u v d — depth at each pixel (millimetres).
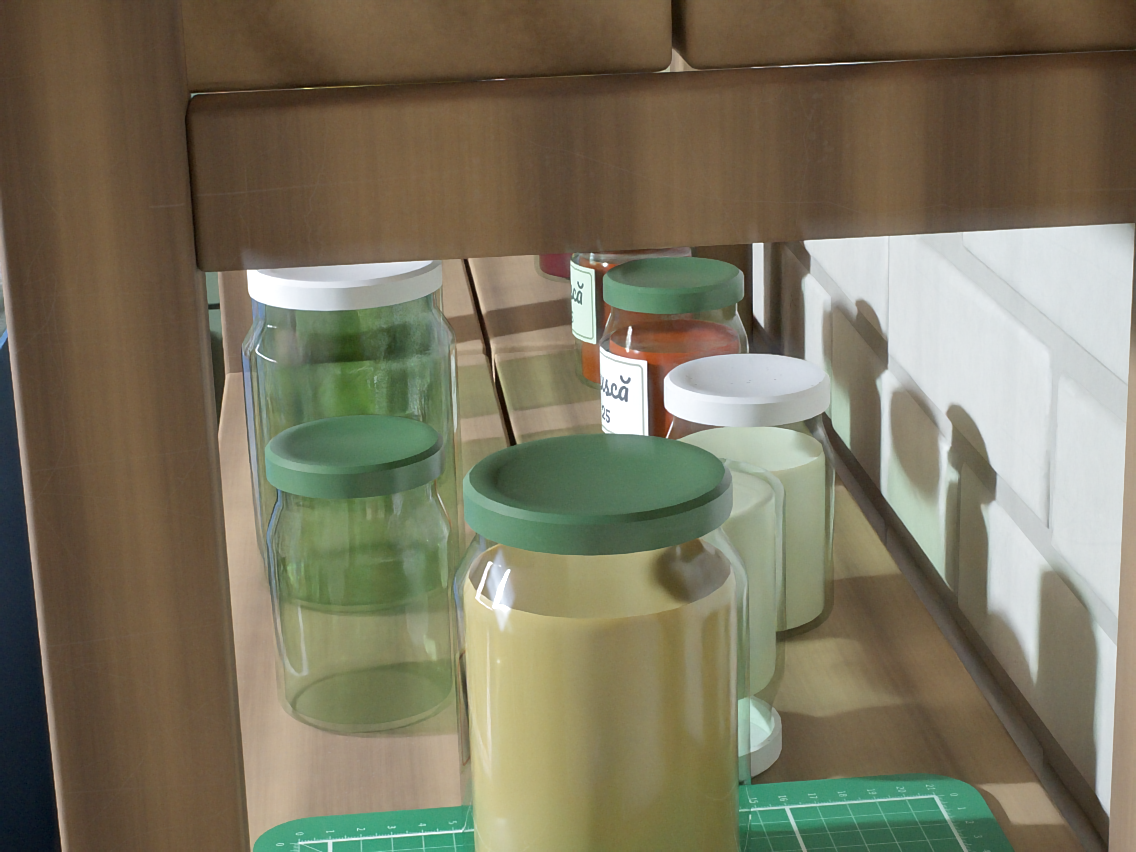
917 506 1033
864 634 926
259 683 899
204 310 523
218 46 511
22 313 495
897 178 514
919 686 878
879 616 944
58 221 490
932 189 515
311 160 500
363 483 822
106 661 520
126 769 528
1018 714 898
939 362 976
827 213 515
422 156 502
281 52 513
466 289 1470
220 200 501
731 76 516
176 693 524
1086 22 528
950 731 840
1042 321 837
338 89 515
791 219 514
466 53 517
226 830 535
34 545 511
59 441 504
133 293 497
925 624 934
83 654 519
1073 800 832
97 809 530
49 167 487
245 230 503
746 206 512
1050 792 850
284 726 861
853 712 858
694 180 510
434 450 840
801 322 1274
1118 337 748
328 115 498
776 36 522
